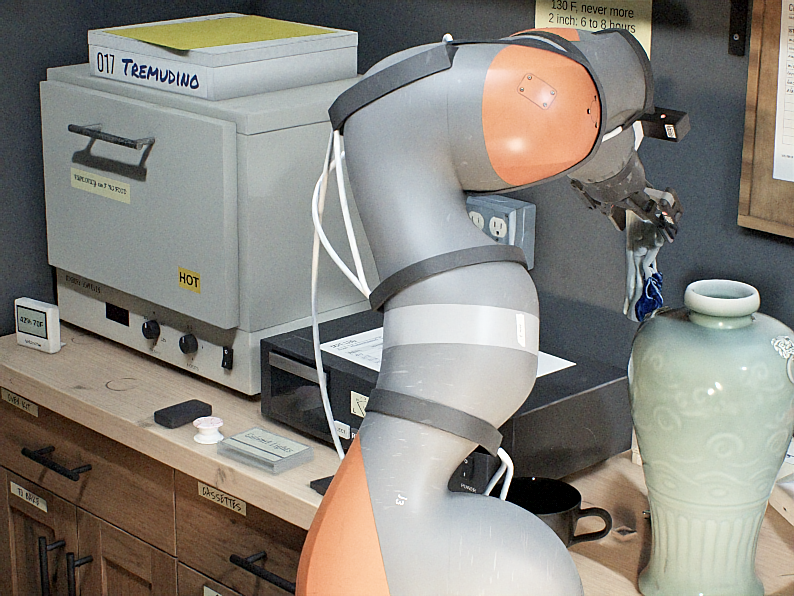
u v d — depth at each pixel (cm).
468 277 143.5
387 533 138.6
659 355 175.4
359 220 248.8
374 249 149.2
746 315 176.6
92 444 248.3
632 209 204.4
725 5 225.8
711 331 176.2
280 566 221.4
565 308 257.0
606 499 212.3
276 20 265.3
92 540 253.7
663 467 179.1
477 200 258.9
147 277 248.8
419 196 146.9
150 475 239.0
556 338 259.6
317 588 140.3
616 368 223.0
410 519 139.0
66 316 271.6
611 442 221.2
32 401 258.0
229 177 232.0
